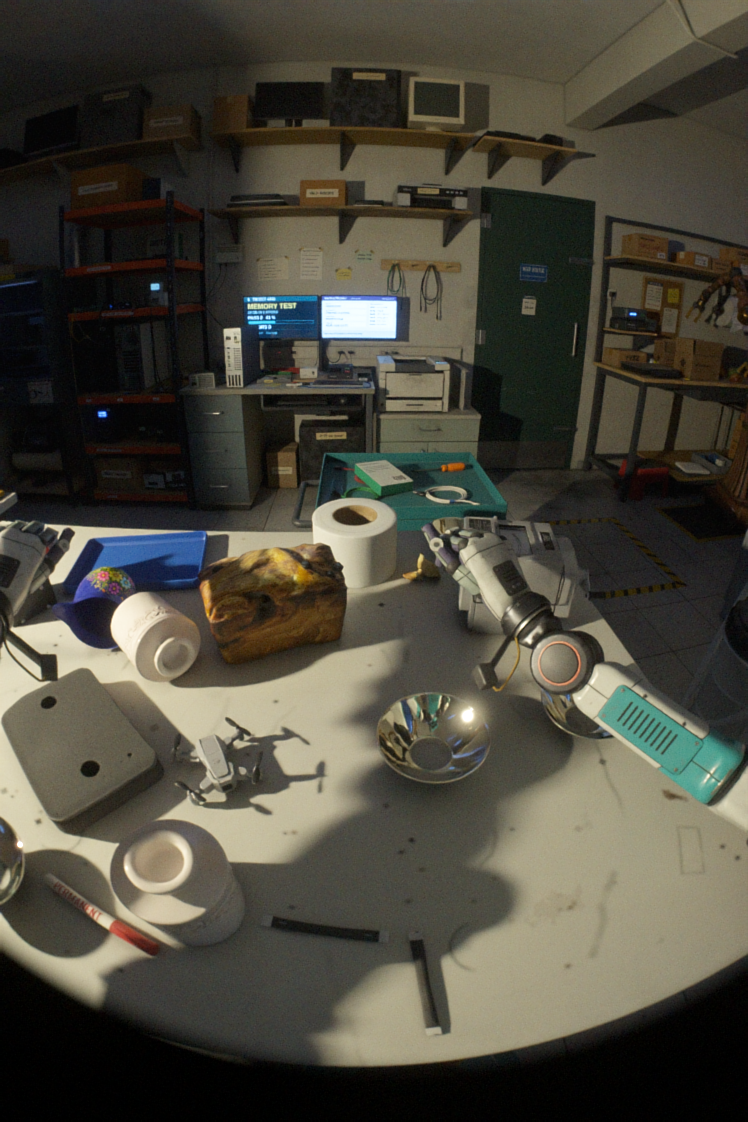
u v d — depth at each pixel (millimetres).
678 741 333
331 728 498
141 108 2323
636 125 2760
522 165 2830
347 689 561
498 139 2504
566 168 2851
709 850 294
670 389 3102
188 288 2914
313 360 3144
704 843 304
